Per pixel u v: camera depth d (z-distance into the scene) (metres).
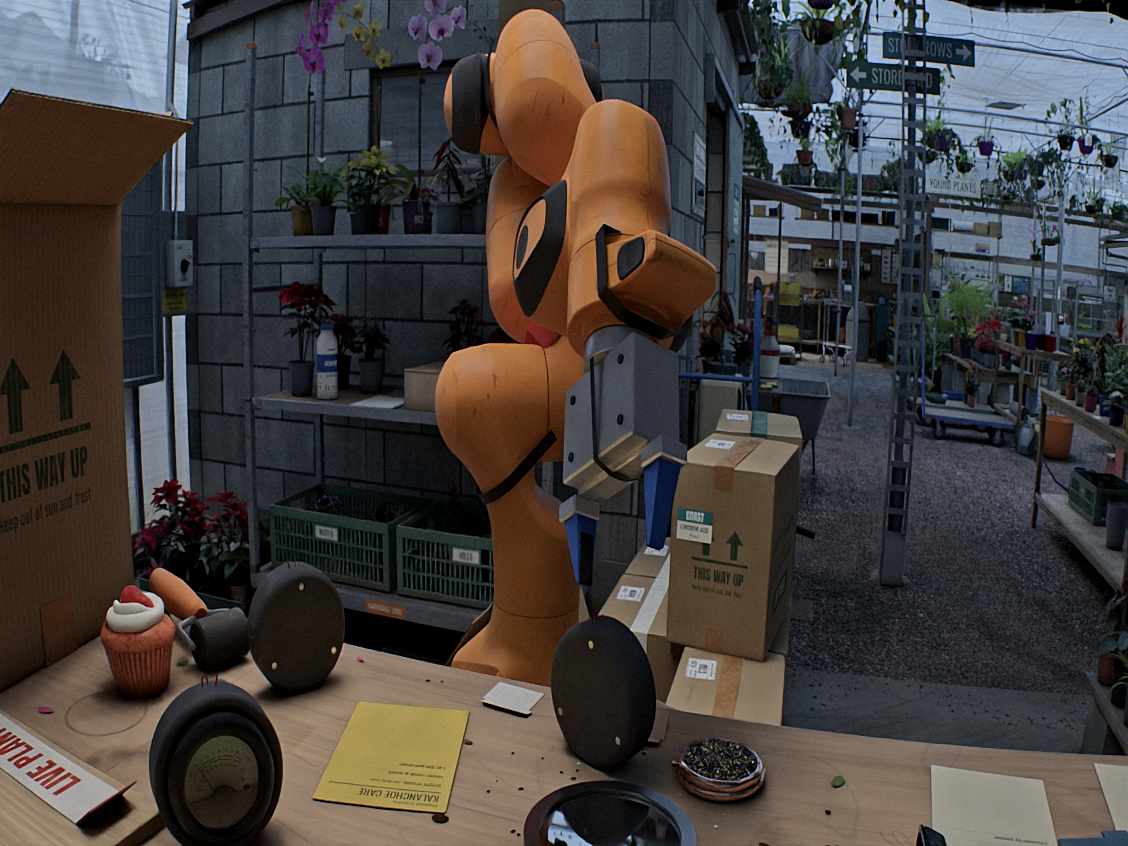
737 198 5.731
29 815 0.498
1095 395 4.133
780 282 15.237
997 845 0.531
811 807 0.602
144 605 0.716
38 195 0.686
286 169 3.854
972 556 4.594
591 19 3.309
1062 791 0.584
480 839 0.567
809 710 2.929
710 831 0.579
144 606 0.712
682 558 2.049
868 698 2.998
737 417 2.638
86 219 0.767
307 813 0.580
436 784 0.625
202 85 3.963
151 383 3.867
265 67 3.827
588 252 0.653
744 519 1.967
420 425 3.787
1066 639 3.414
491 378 0.949
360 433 3.894
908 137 3.953
